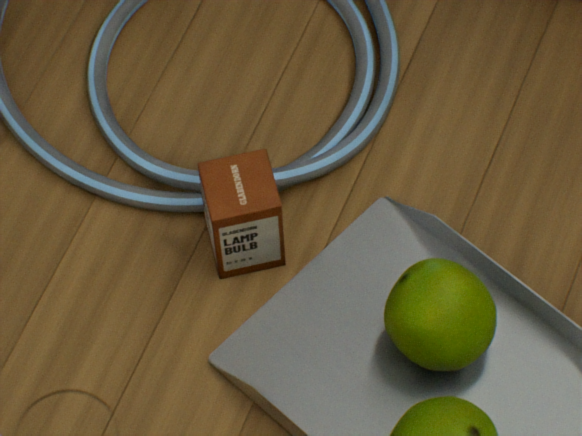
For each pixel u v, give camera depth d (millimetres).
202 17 1244
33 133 1180
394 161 1173
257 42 1230
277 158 1178
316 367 1092
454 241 1123
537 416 1068
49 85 1217
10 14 1252
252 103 1202
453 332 1040
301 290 1121
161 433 1073
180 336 1109
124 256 1141
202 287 1127
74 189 1171
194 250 1143
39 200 1167
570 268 1124
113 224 1155
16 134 1183
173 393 1087
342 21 1237
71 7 1253
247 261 1117
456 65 1213
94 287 1130
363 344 1099
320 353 1097
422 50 1221
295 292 1121
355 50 1213
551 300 1112
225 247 1096
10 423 1081
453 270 1051
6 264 1142
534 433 1062
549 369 1085
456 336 1041
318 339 1102
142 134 1192
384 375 1087
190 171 1147
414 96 1200
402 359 1092
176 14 1246
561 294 1114
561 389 1077
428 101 1198
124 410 1083
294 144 1183
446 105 1195
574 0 1239
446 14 1237
